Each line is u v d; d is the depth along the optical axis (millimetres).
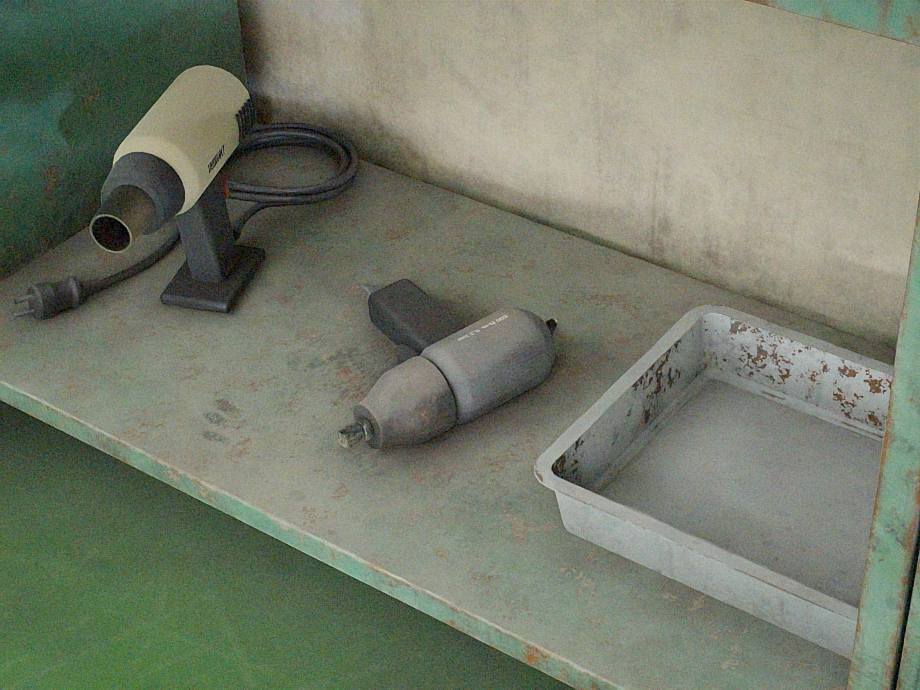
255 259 1689
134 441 1495
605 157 1710
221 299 1637
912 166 1509
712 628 1302
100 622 1500
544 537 1385
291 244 1729
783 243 1634
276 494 1435
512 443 1478
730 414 1496
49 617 1507
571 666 1279
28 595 1529
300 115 1942
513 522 1400
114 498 1627
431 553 1375
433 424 1446
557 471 1372
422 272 1683
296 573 1540
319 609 1505
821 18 705
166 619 1501
